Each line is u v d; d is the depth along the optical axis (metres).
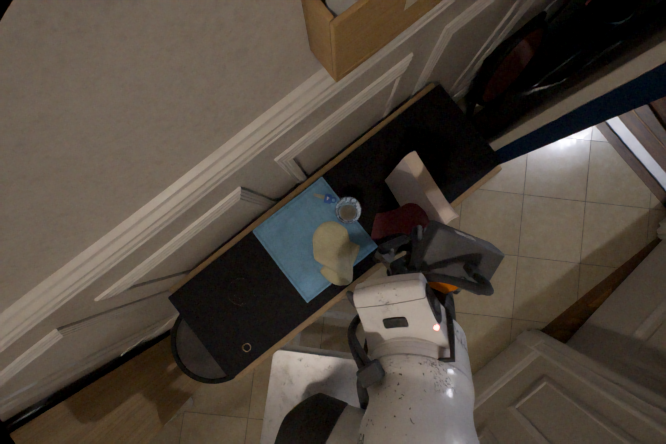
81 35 0.141
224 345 0.583
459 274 0.232
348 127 0.557
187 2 0.161
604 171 1.361
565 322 1.332
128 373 1.004
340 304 1.325
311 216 0.594
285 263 0.590
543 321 1.331
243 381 1.308
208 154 0.307
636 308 1.195
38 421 0.727
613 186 1.358
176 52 0.181
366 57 0.265
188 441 1.296
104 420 0.854
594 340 1.228
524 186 1.355
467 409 0.181
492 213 1.348
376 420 0.172
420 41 0.442
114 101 0.181
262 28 0.211
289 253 0.591
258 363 0.601
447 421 0.163
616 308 1.260
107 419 0.862
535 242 1.345
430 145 0.603
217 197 0.424
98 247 0.307
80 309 0.436
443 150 0.603
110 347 0.775
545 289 1.337
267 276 0.589
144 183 0.274
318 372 0.773
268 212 0.614
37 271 0.281
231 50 0.209
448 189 0.600
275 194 0.633
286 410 0.768
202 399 1.303
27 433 0.689
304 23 0.236
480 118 1.365
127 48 0.160
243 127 0.309
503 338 1.326
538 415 0.982
